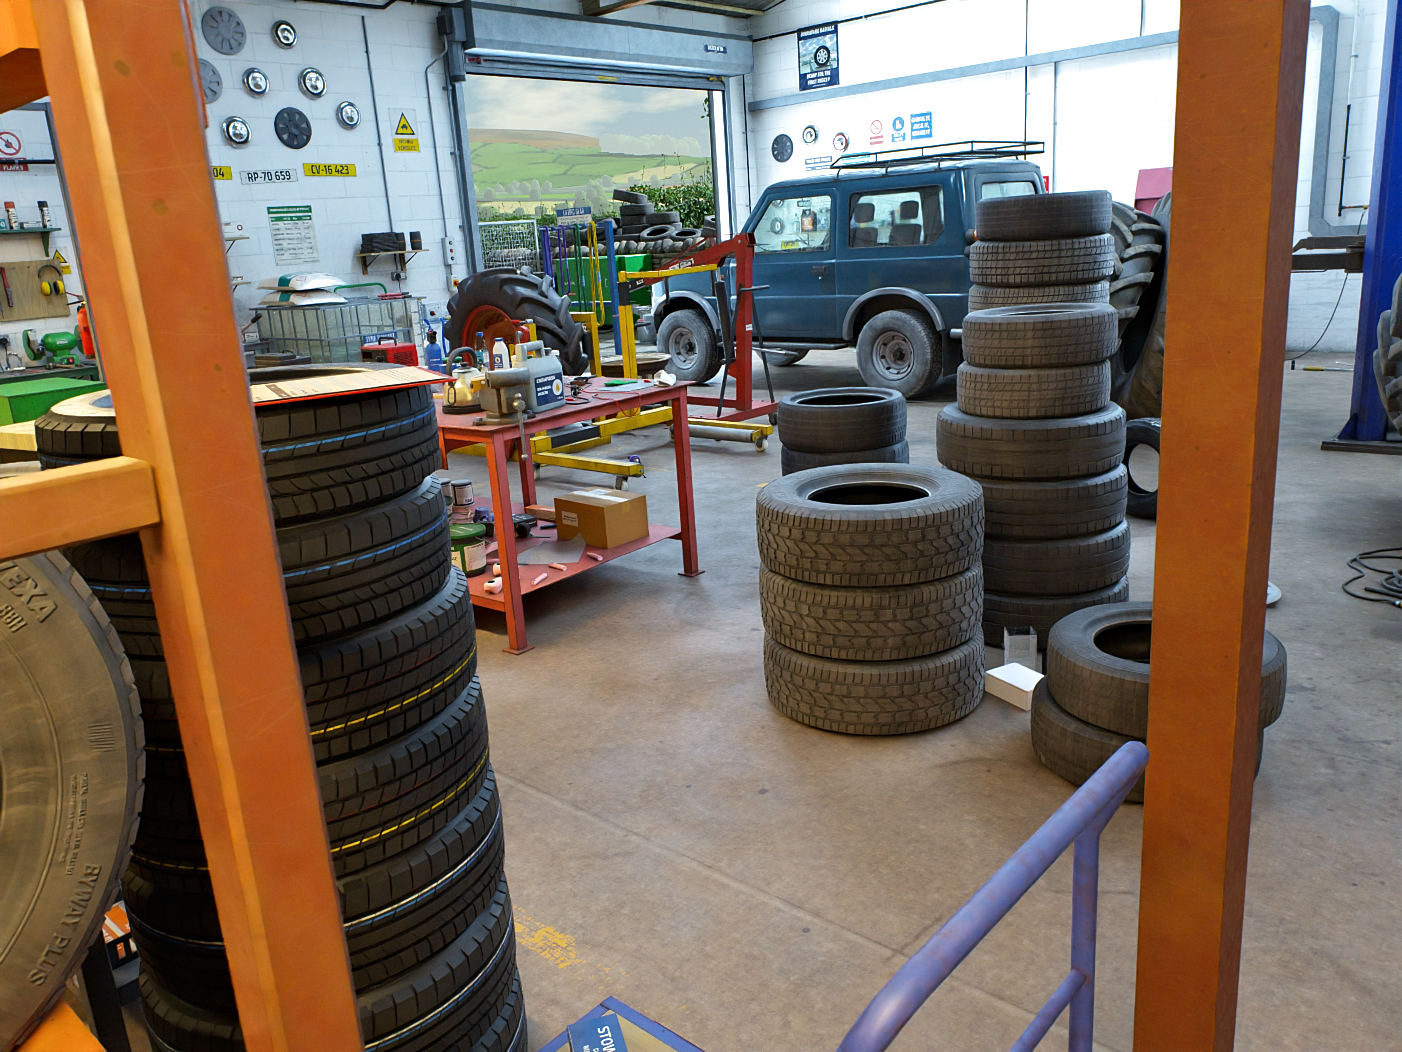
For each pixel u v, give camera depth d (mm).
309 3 9345
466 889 1778
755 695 3602
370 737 1593
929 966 776
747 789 3004
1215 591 1231
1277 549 4692
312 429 1477
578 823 2891
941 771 3027
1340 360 9615
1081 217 4542
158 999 1709
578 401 4372
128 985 2074
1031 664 3669
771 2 13261
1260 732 2813
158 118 378
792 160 13601
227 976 1608
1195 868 1326
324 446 1490
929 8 11929
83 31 359
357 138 9832
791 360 11744
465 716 1757
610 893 2573
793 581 3282
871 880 2552
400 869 1661
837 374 10956
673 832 2815
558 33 10805
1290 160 1136
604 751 3285
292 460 1471
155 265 384
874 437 5145
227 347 406
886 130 12628
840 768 3083
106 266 385
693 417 7990
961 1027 2072
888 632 3155
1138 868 2526
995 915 838
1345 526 4942
